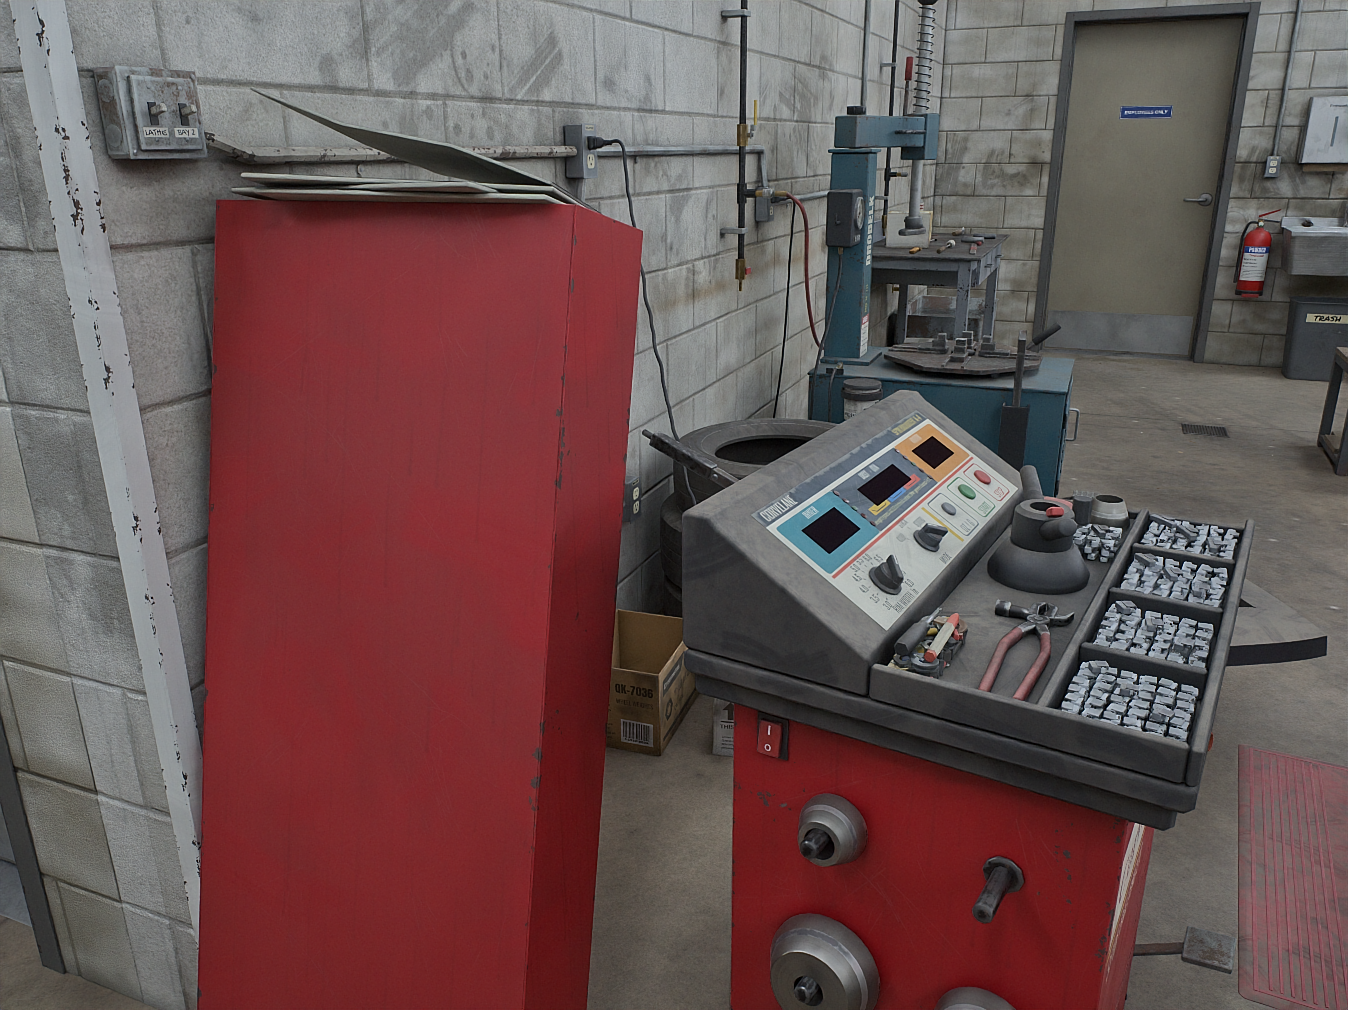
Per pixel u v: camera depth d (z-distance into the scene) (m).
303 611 1.354
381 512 1.293
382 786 1.328
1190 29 6.179
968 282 4.442
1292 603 3.135
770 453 3.115
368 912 1.354
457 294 1.225
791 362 4.143
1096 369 6.412
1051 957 1.091
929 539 1.273
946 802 1.105
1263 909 1.878
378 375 1.277
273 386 1.341
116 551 1.374
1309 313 5.938
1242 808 2.166
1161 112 6.365
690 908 1.900
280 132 1.491
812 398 3.479
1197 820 2.135
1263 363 6.433
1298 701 2.585
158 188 1.313
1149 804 0.949
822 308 4.499
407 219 1.242
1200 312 6.551
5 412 1.375
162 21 1.291
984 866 1.098
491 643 1.247
